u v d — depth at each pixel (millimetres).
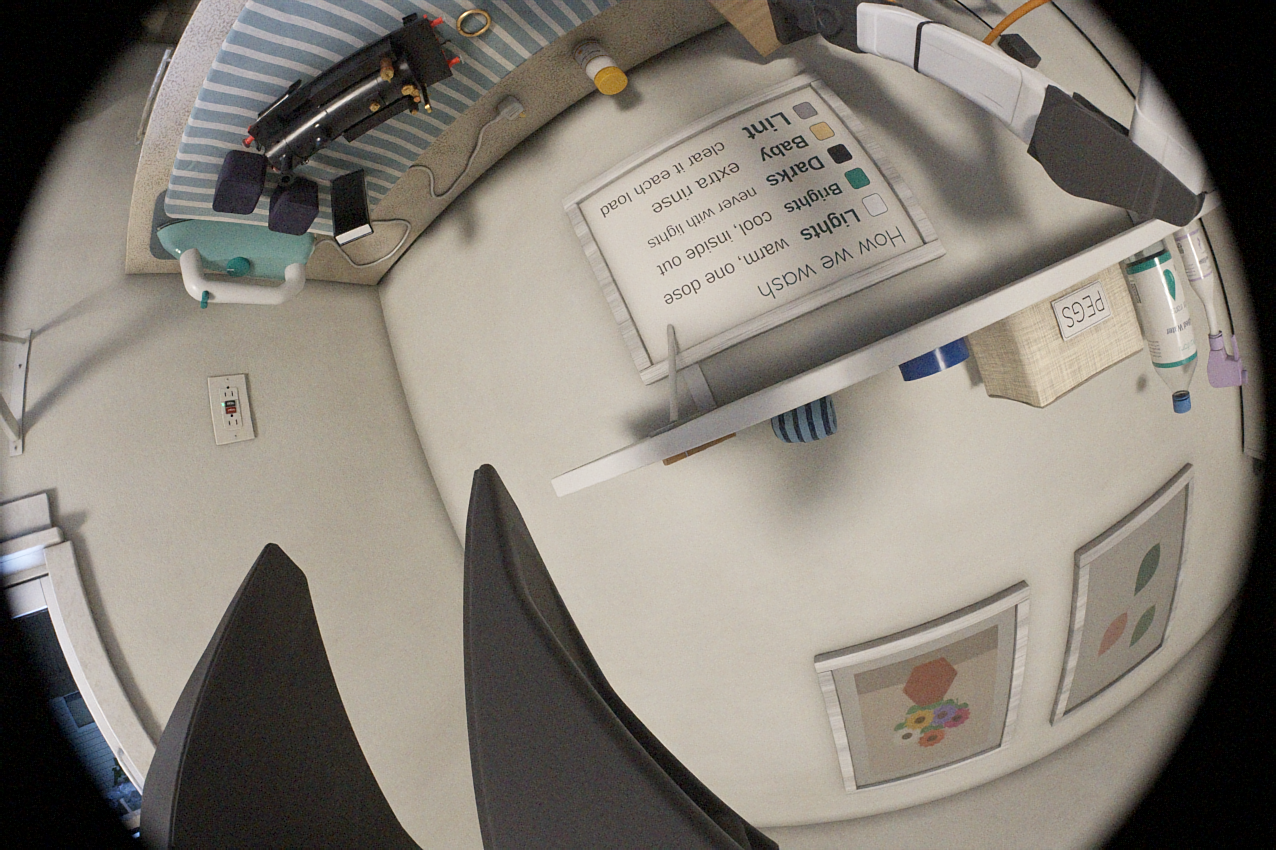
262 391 454
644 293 489
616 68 352
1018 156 244
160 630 193
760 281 429
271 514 416
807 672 474
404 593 568
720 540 505
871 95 320
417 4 160
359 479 578
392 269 709
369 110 205
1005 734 302
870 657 414
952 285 338
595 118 483
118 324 211
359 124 226
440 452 703
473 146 489
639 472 539
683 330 476
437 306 659
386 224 563
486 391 632
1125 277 190
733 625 513
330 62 171
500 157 542
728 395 475
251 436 417
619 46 378
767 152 392
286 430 480
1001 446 335
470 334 631
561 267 543
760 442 467
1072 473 282
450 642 599
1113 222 179
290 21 101
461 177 542
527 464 617
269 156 186
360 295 689
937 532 383
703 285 457
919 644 382
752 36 299
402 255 691
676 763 50
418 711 476
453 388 665
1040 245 264
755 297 434
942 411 367
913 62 159
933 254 327
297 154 204
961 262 326
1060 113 67
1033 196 251
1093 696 210
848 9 162
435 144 446
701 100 417
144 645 160
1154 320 125
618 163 462
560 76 410
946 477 373
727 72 391
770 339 444
